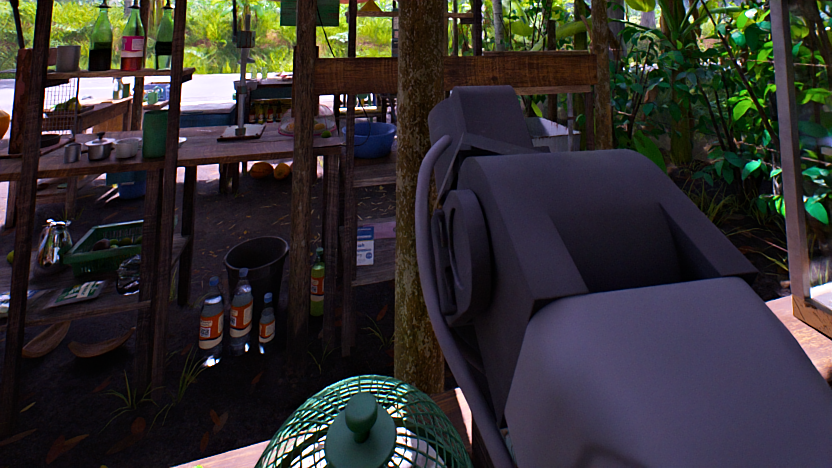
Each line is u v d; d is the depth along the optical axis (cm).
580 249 11.0
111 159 151.0
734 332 8.8
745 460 6.9
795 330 64.3
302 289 150.7
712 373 8.0
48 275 159.3
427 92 59.4
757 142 273.3
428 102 59.3
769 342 8.7
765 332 8.9
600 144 198.1
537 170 13.1
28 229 134.0
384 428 37.7
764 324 9.0
